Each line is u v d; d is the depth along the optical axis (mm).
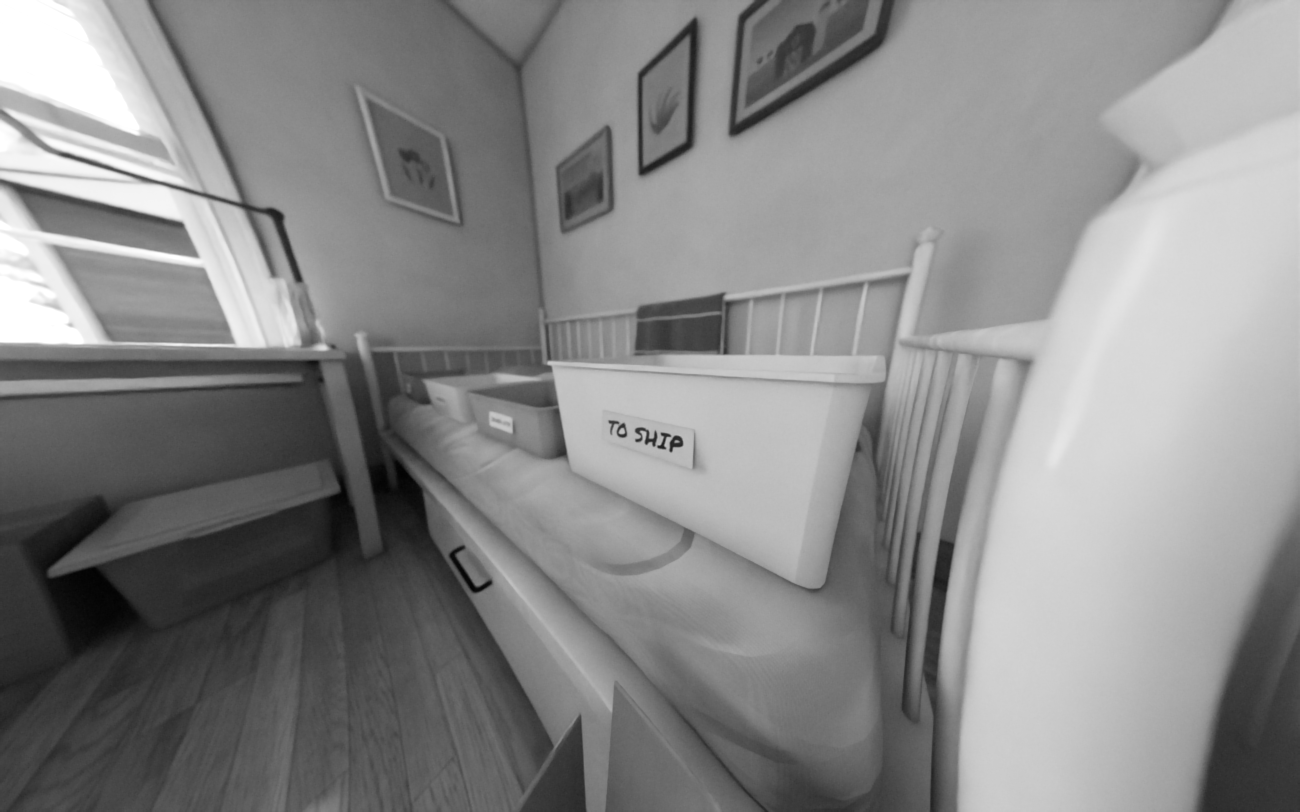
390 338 1437
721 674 253
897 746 310
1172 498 95
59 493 999
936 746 235
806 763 227
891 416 764
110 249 1040
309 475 1077
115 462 1036
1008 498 119
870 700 232
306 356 838
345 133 1290
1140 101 96
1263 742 458
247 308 1148
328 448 1329
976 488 192
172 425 1082
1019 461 115
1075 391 103
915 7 777
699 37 1095
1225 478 92
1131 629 104
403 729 582
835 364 462
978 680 135
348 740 580
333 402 897
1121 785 113
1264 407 88
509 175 1790
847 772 225
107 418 1019
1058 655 113
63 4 1033
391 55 1384
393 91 1390
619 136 1385
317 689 660
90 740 655
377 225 1370
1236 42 86
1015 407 177
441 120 1521
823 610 243
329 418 1262
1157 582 100
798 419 222
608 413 380
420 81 1457
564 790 217
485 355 1722
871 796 236
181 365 1028
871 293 873
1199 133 92
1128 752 111
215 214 1090
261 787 548
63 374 933
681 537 320
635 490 380
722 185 1105
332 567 985
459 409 812
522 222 1878
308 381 1264
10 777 632
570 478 464
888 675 364
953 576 208
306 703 641
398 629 761
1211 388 89
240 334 1186
